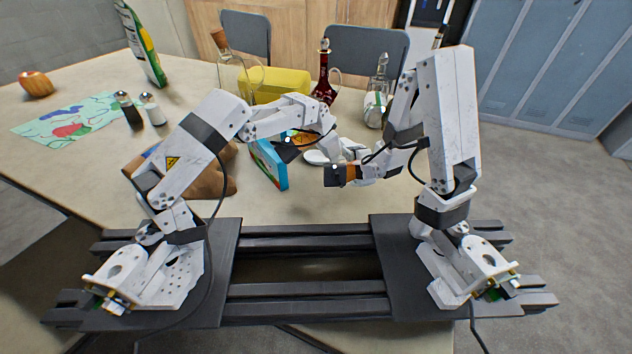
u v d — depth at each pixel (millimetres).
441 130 231
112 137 619
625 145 1709
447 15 1823
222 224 370
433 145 245
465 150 247
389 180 510
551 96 1826
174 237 278
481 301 291
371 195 479
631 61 1540
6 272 648
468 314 281
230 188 477
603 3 1435
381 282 313
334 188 492
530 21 1613
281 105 338
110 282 225
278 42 2308
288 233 370
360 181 415
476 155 254
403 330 310
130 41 766
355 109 733
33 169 529
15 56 2454
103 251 345
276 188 491
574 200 1468
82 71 949
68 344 535
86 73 934
